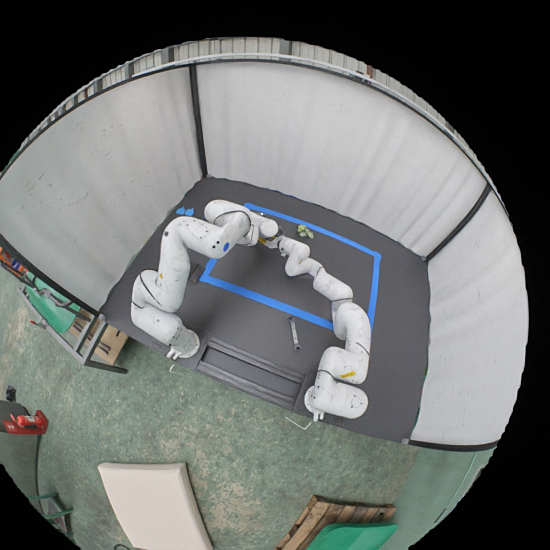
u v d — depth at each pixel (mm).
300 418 1515
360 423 799
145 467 1234
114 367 1419
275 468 1374
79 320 1579
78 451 1319
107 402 1518
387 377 869
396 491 1192
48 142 266
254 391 819
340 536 926
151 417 1498
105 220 785
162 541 928
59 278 655
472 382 495
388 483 1244
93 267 834
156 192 1015
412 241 1091
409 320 973
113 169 656
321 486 1301
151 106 570
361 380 558
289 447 1435
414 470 1212
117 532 1001
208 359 902
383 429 781
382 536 747
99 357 1483
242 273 1052
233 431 1481
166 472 1197
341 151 835
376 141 663
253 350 918
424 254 1120
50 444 1288
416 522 610
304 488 1302
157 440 1434
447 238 857
